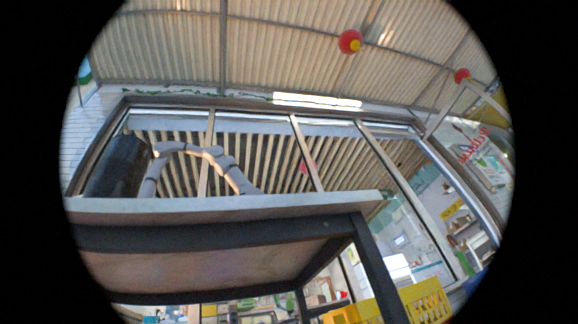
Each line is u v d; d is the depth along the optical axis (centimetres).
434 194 378.1
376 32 194.6
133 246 26.8
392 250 482.6
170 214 28.8
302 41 194.1
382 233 520.8
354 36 171.8
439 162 245.2
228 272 53.8
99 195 30.4
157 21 154.3
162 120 214.8
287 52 201.4
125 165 37.0
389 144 333.4
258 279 65.1
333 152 313.3
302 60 212.8
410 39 202.7
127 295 56.7
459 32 196.4
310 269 58.8
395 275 134.8
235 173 75.5
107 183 32.5
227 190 330.2
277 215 35.0
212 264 47.0
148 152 44.7
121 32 151.4
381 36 199.0
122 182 34.7
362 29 190.9
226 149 266.6
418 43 208.3
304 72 224.0
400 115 274.9
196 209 29.3
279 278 69.3
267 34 183.9
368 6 170.3
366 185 414.5
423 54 220.8
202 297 63.1
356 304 62.4
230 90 225.9
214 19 164.2
